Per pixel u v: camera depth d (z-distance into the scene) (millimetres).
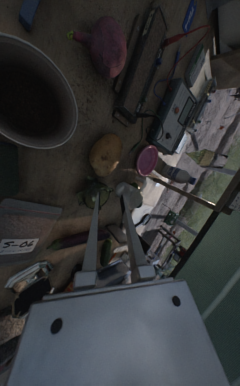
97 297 80
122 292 85
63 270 459
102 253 546
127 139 384
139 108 335
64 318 70
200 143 2785
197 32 380
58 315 70
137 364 64
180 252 3213
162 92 394
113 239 601
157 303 85
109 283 612
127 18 248
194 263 645
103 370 60
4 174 206
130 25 256
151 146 432
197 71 434
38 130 231
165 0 280
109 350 65
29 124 213
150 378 61
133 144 411
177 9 307
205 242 625
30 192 271
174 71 380
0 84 177
